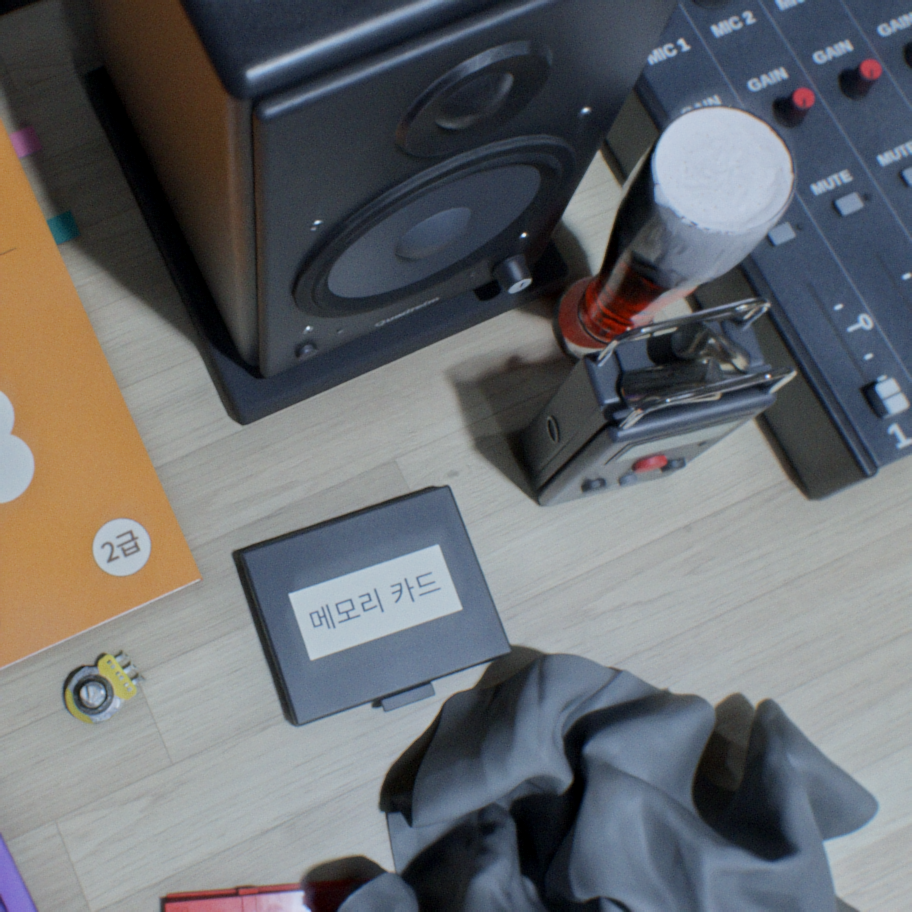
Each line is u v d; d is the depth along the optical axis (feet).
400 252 1.459
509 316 1.874
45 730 1.714
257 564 1.719
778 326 1.685
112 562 1.749
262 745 1.709
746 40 1.813
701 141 1.378
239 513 1.794
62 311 1.848
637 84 1.780
